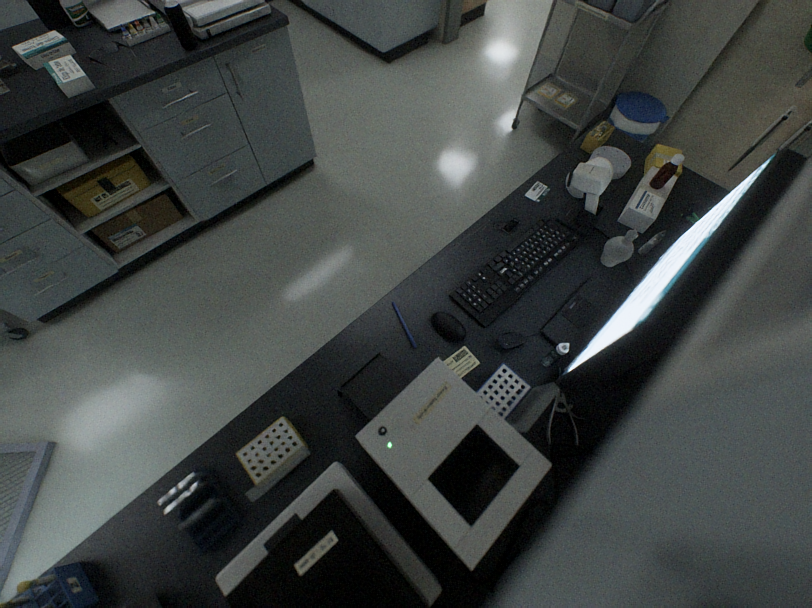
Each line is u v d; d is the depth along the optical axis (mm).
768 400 78
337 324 1930
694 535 67
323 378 876
